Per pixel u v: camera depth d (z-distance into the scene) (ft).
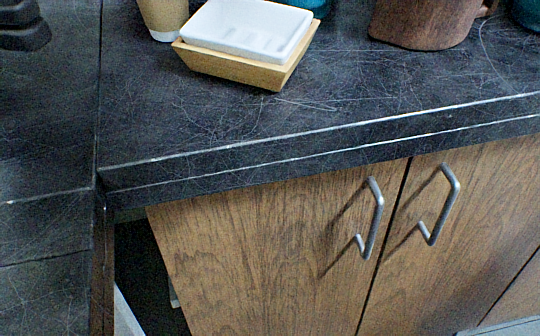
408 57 1.607
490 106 1.463
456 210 2.061
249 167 1.425
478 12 1.739
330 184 1.711
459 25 1.557
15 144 1.363
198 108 1.452
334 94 1.482
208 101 1.473
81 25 1.798
